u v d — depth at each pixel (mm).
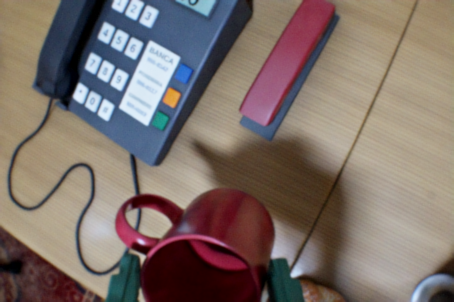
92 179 501
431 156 420
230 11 409
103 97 470
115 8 445
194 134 478
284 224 452
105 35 453
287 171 453
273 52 407
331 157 444
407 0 429
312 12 406
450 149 415
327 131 445
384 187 430
